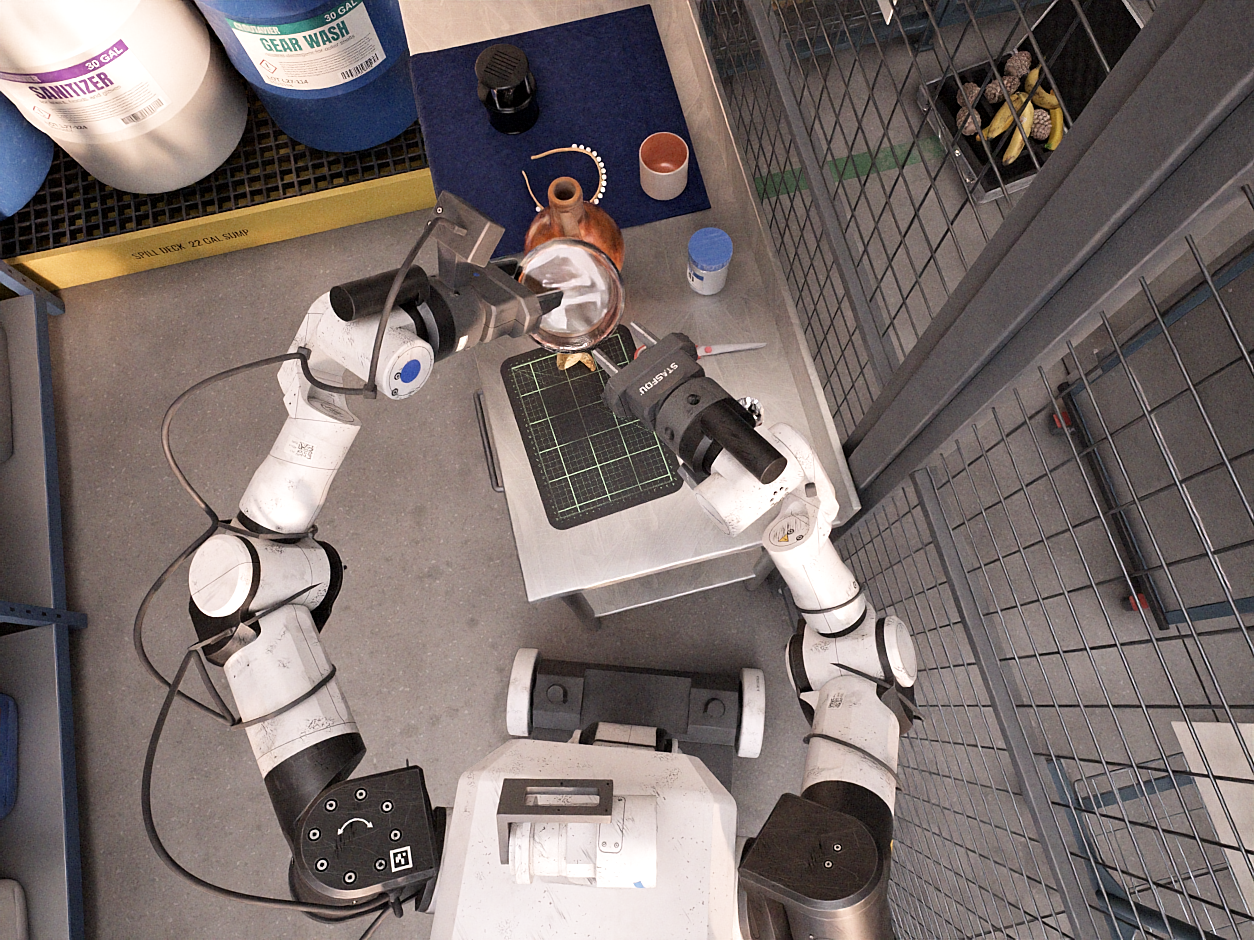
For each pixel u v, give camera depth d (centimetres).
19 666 200.6
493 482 140.0
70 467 226.5
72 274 235.9
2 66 184.1
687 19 146.2
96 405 231.2
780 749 204.2
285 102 215.3
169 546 220.2
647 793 75.3
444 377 231.9
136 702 209.6
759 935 76.5
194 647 79.8
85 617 214.7
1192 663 208.6
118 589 217.3
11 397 219.3
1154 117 47.9
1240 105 43.4
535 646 211.7
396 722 207.3
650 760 79.4
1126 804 199.8
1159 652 63.4
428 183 235.8
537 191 143.7
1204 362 161.8
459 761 204.6
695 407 88.1
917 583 214.6
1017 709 92.2
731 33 261.6
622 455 130.8
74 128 204.0
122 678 211.2
